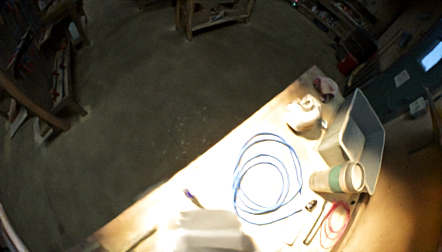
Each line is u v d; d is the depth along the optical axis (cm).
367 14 196.6
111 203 86.1
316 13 295.6
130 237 24.9
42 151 74.3
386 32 167.7
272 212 35.7
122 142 109.9
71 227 58.8
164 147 117.5
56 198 64.0
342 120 43.2
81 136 99.5
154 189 101.5
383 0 137.9
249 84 163.0
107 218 78.9
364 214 34.7
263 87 165.6
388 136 52.6
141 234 25.4
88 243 18.9
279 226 34.1
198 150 122.8
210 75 157.2
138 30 168.8
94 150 99.2
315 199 37.5
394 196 26.4
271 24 239.0
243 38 198.2
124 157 105.4
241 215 34.1
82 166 89.5
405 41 63.2
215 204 34.2
